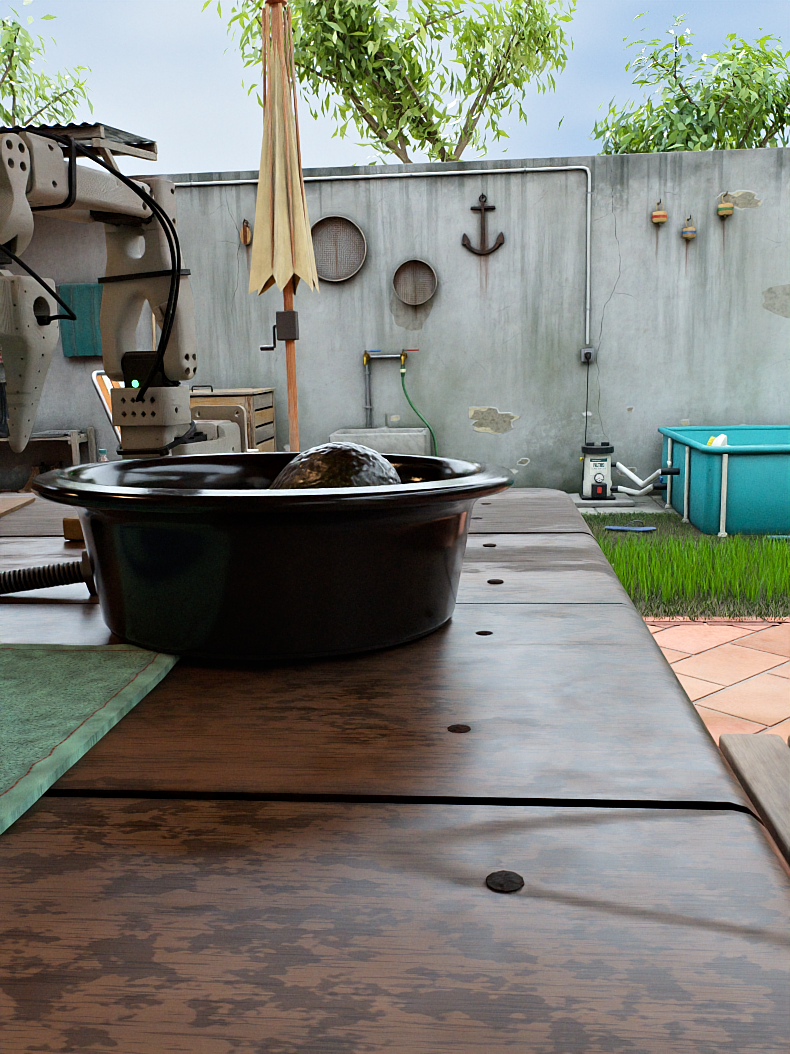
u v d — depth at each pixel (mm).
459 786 317
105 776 331
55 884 265
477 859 272
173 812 305
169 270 687
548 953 229
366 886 260
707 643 3086
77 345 6322
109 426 6486
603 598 555
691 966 223
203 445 763
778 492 4785
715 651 3003
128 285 702
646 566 3710
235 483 610
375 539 434
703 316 6012
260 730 369
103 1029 207
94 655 455
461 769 330
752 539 4386
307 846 282
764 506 4803
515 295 6095
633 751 341
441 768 331
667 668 434
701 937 234
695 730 360
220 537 419
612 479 6236
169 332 690
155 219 686
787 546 4294
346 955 230
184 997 216
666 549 4292
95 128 5233
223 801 312
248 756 345
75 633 507
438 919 244
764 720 2440
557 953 229
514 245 6043
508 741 353
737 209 5886
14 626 524
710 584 3693
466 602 554
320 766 335
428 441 6065
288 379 4043
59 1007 214
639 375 6109
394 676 427
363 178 6058
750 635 3170
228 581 425
